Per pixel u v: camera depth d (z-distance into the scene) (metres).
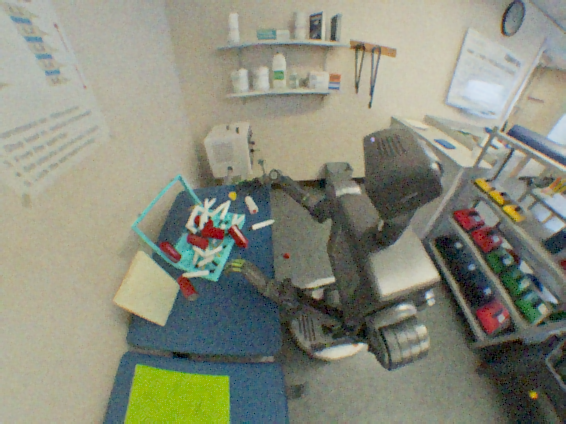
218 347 0.484
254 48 1.080
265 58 1.149
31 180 0.256
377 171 0.220
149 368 0.388
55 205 0.328
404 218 0.302
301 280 1.308
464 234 0.987
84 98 0.397
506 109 1.461
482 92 1.314
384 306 0.293
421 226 1.374
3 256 0.184
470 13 0.814
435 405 0.592
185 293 0.570
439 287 1.168
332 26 0.940
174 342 0.472
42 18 0.199
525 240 0.542
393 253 0.339
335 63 1.221
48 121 0.287
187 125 1.375
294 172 1.962
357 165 1.983
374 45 1.092
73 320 0.322
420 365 0.782
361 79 1.324
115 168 0.607
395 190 0.203
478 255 0.852
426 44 1.060
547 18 0.686
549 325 0.383
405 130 0.269
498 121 1.594
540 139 0.472
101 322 0.422
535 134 0.495
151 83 0.799
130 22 0.514
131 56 0.587
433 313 1.024
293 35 1.040
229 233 0.758
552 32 0.755
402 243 0.356
